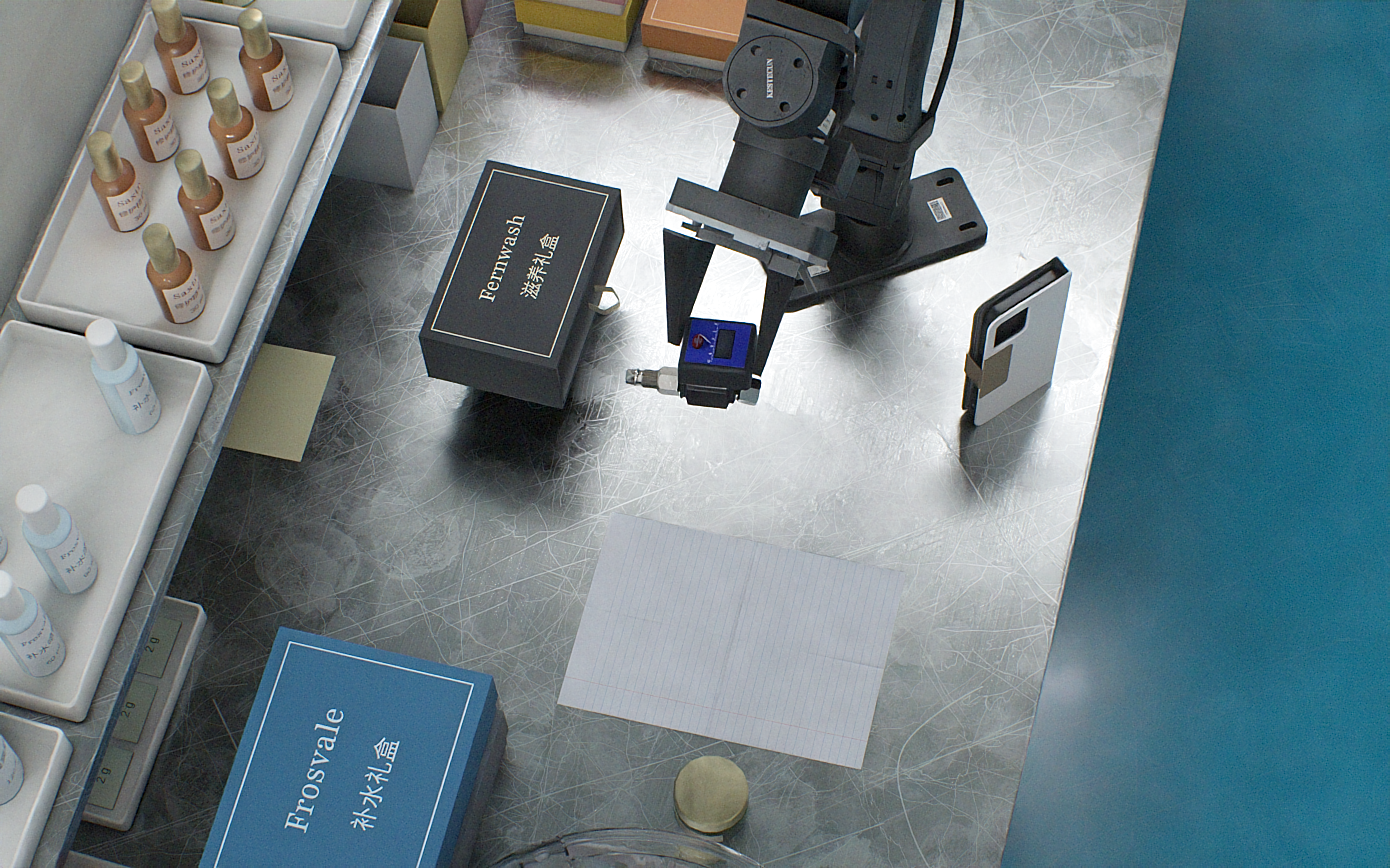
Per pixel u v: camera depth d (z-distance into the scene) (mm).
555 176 1992
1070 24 2206
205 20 1916
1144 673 2743
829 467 2008
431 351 1943
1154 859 2642
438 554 1983
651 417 2034
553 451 2022
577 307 1935
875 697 1915
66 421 1759
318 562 1982
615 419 2034
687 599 1958
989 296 2078
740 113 1545
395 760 1765
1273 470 2853
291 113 1876
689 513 1993
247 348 1786
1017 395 2019
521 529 1991
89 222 1837
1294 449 2865
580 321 1955
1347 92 3097
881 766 1890
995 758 1890
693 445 2021
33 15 1752
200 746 1912
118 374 1681
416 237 2121
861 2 1627
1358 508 2827
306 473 2019
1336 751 2692
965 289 2081
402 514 2000
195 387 1738
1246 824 2657
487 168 1997
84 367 1779
